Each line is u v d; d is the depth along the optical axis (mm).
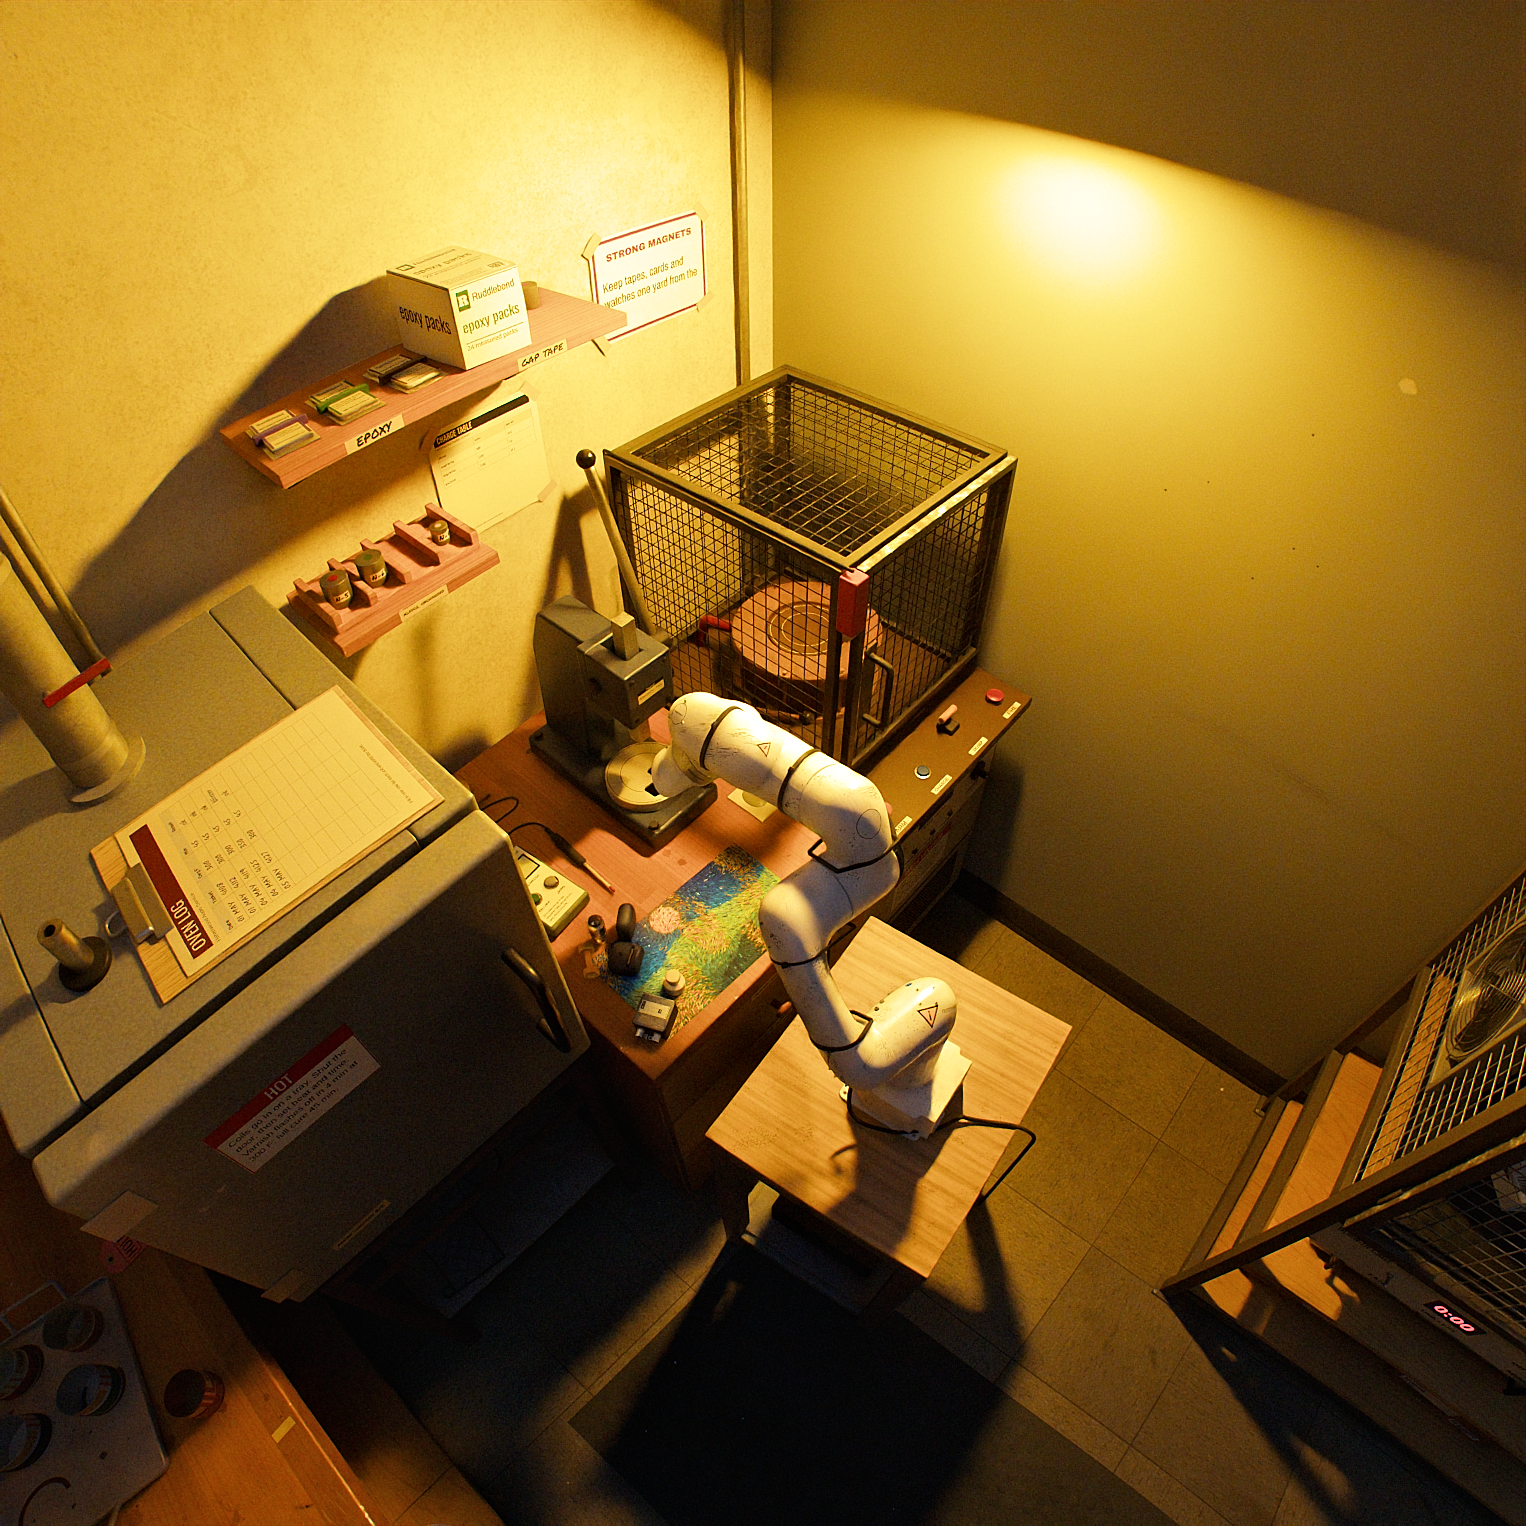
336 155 888
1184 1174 1809
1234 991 1815
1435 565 1051
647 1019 1233
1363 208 866
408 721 1474
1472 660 1078
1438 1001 1299
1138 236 1087
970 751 1630
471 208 1064
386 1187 935
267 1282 836
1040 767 1867
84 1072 626
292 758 855
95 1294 907
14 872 760
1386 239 868
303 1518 770
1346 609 1190
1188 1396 1485
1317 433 1077
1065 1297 1648
